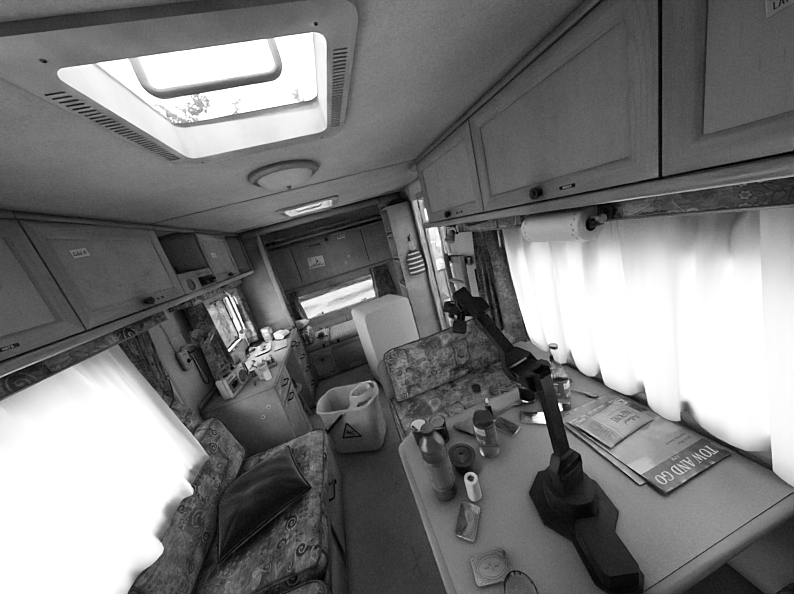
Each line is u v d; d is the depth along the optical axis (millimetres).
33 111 434
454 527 789
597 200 651
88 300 904
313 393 2850
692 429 882
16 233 750
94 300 925
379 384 2853
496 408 1182
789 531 733
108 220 1096
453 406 1626
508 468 912
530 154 810
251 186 1198
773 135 386
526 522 752
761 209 490
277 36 398
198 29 351
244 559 1082
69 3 298
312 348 3200
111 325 945
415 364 1766
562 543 688
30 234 785
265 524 1168
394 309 2605
